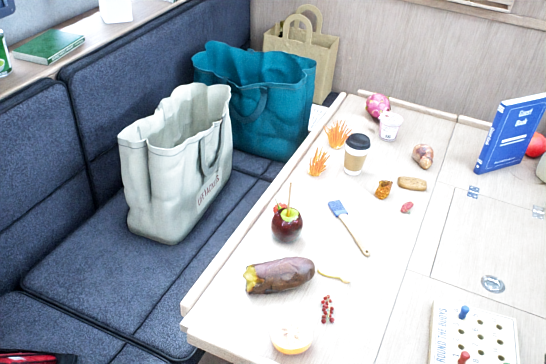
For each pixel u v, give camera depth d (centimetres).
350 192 135.0
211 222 159.4
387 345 99.2
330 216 127.1
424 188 137.1
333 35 220.6
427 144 147.3
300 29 221.9
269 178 181.3
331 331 100.8
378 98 161.3
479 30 195.6
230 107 180.1
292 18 206.4
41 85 134.1
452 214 131.1
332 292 108.4
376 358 96.9
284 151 183.6
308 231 122.4
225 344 94.8
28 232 139.7
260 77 190.7
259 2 226.2
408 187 137.2
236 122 184.6
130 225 151.4
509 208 134.7
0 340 122.3
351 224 124.1
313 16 219.6
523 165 150.8
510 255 121.1
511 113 134.3
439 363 94.3
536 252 122.5
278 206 123.2
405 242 121.8
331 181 138.1
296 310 104.2
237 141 188.9
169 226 147.1
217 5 199.5
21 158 130.6
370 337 100.4
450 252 120.3
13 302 131.7
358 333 100.9
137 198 144.2
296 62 182.0
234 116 181.5
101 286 137.4
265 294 106.8
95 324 131.5
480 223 129.2
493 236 125.8
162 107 157.9
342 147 151.2
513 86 201.9
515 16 187.1
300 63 180.9
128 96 163.5
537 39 189.2
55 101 136.3
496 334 100.2
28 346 121.6
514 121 137.1
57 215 148.3
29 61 146.2
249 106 176.7
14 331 124.5
